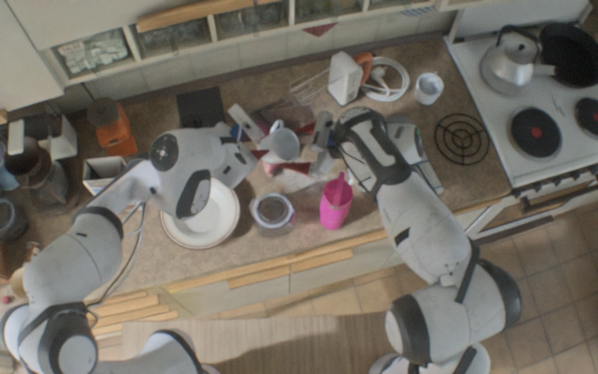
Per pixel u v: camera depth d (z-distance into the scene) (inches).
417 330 28.84
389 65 67.58
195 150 38.39
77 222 34.59
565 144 63.95
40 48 33.84
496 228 83.66
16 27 31.16
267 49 63.60
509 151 63.37
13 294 55.49
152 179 40.08
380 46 68.40
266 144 50.28
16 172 51.43
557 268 92.86
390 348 54.79
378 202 35.78
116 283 56.43
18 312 31.52
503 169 62.62
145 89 63.95
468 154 62.97
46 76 36.78
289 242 58.59
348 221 59.59
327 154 47.59
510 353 86.98
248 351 54.51
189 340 41.50
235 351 54.48
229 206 58.73
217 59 62.68
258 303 90.21
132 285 56.40
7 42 32.08
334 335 55.29
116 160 53.01
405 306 29.77
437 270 30.16
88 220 34.48
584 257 93.65
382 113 64.85
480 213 71.27
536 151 62.85
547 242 94.79
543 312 89.72
